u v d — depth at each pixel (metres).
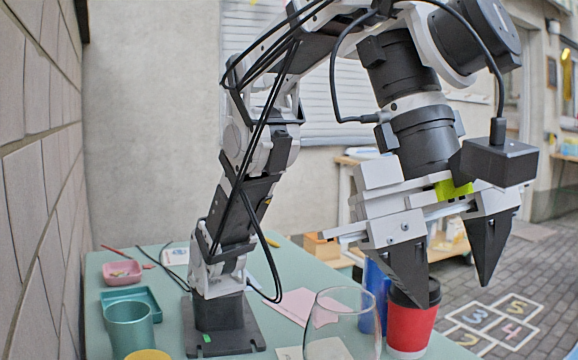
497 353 1.628
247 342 0.620
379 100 0.314
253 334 0.645
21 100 0.349
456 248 2.391
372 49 0.296
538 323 1.835
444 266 2.747
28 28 0.355
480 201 0.296
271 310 0.750
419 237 0.283
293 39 0.365
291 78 0.483
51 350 0.361
